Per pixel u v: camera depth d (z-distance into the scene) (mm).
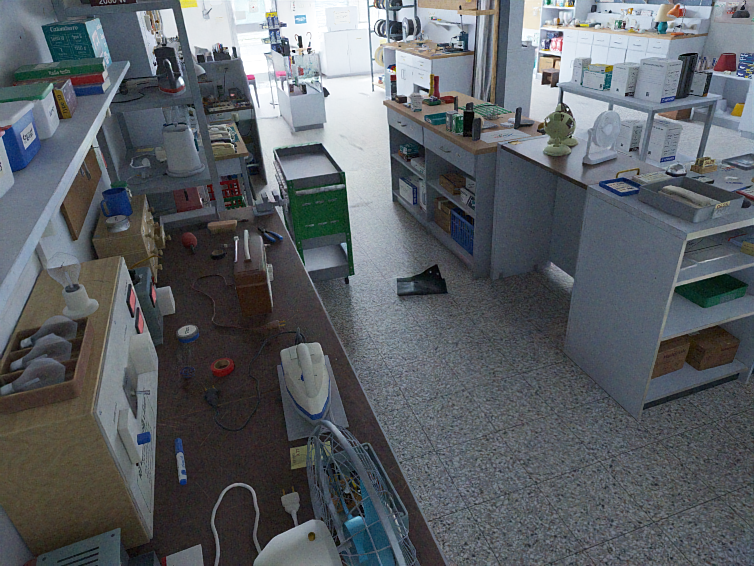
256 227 2272
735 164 2414
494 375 2682
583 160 2663
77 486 897
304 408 1231
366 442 1193
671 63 4045
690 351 2492
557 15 8934
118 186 1999
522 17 6187
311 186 3146
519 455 2238
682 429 2304
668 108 4194
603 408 2440
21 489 865
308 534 649
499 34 6091
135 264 1749
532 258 3510
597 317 2475
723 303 2341
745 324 2445
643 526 1926
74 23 1617
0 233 596
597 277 2414
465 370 2729
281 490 1095
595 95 4667
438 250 3908
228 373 1429
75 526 936
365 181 5301
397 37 8150
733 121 6007
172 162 2451
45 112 955
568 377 2636
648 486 2069
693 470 2120
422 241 4053
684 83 4211
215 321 1659
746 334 2451
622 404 2438
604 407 2445
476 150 3046
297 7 10402
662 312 2085
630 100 4335
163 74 2396
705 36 6510
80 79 1368
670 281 2013
